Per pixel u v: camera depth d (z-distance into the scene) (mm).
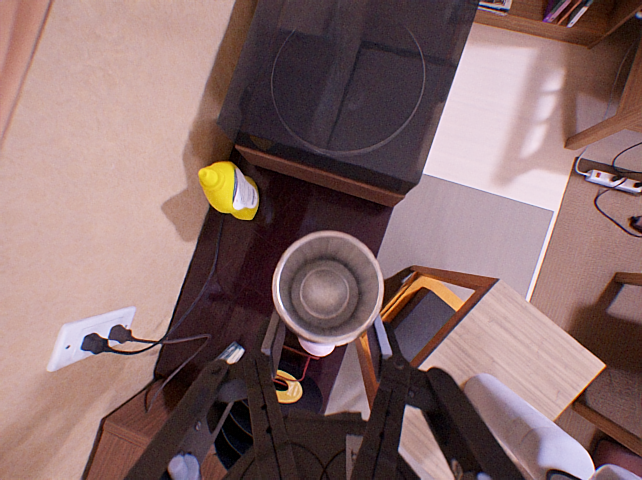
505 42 1236
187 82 402
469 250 1203
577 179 1171
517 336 563
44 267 288
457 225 1213
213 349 553
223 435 418
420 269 1071
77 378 382
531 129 1205
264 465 76
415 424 576
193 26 378
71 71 253
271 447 82
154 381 599
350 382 1230
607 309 1133
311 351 479
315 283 228
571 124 1188
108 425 443
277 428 88
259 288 549
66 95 256
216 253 558
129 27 292
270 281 548
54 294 309
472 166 1224
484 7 1161
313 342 129
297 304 229
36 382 323
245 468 82
